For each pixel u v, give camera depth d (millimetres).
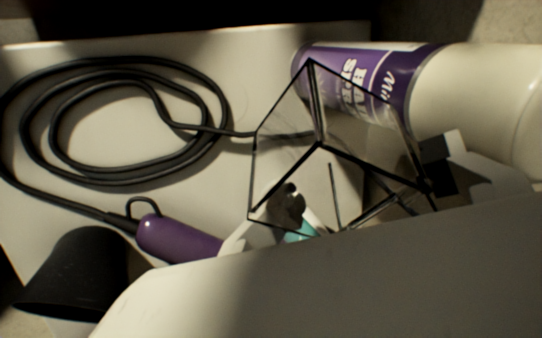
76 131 245
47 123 236
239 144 296
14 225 255
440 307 61
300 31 275
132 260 304
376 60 177
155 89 253
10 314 557
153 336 104
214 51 257
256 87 281
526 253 60
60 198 255
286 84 289
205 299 103
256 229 139
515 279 58
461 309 59
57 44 220
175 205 297
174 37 243
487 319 56
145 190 282
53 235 269
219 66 263
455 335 57
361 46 202
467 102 121
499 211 69
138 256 304
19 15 656
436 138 113
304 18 445
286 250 100
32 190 245
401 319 64
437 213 79
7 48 212
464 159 98
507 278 59
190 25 947
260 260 102
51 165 244
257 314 86
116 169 261
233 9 809
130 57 234
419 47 159
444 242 71
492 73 115
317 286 82
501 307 56
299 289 85
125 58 233
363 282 75
